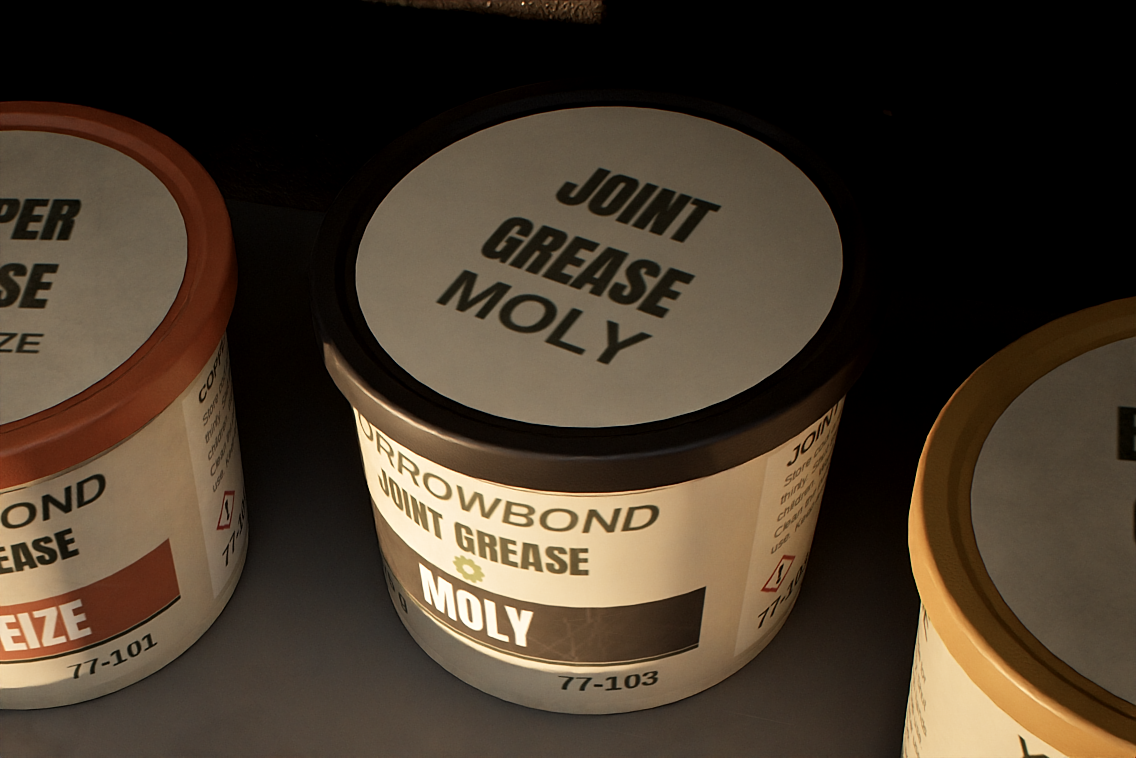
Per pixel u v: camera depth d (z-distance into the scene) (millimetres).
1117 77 428
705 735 404
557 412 346
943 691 334
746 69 458
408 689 421
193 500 403
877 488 438
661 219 372
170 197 394
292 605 439
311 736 417
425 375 356
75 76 530
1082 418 330
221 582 431
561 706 409
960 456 328
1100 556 313
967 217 470
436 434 346
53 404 363
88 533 386
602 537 360
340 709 420
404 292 369
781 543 383
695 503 355
